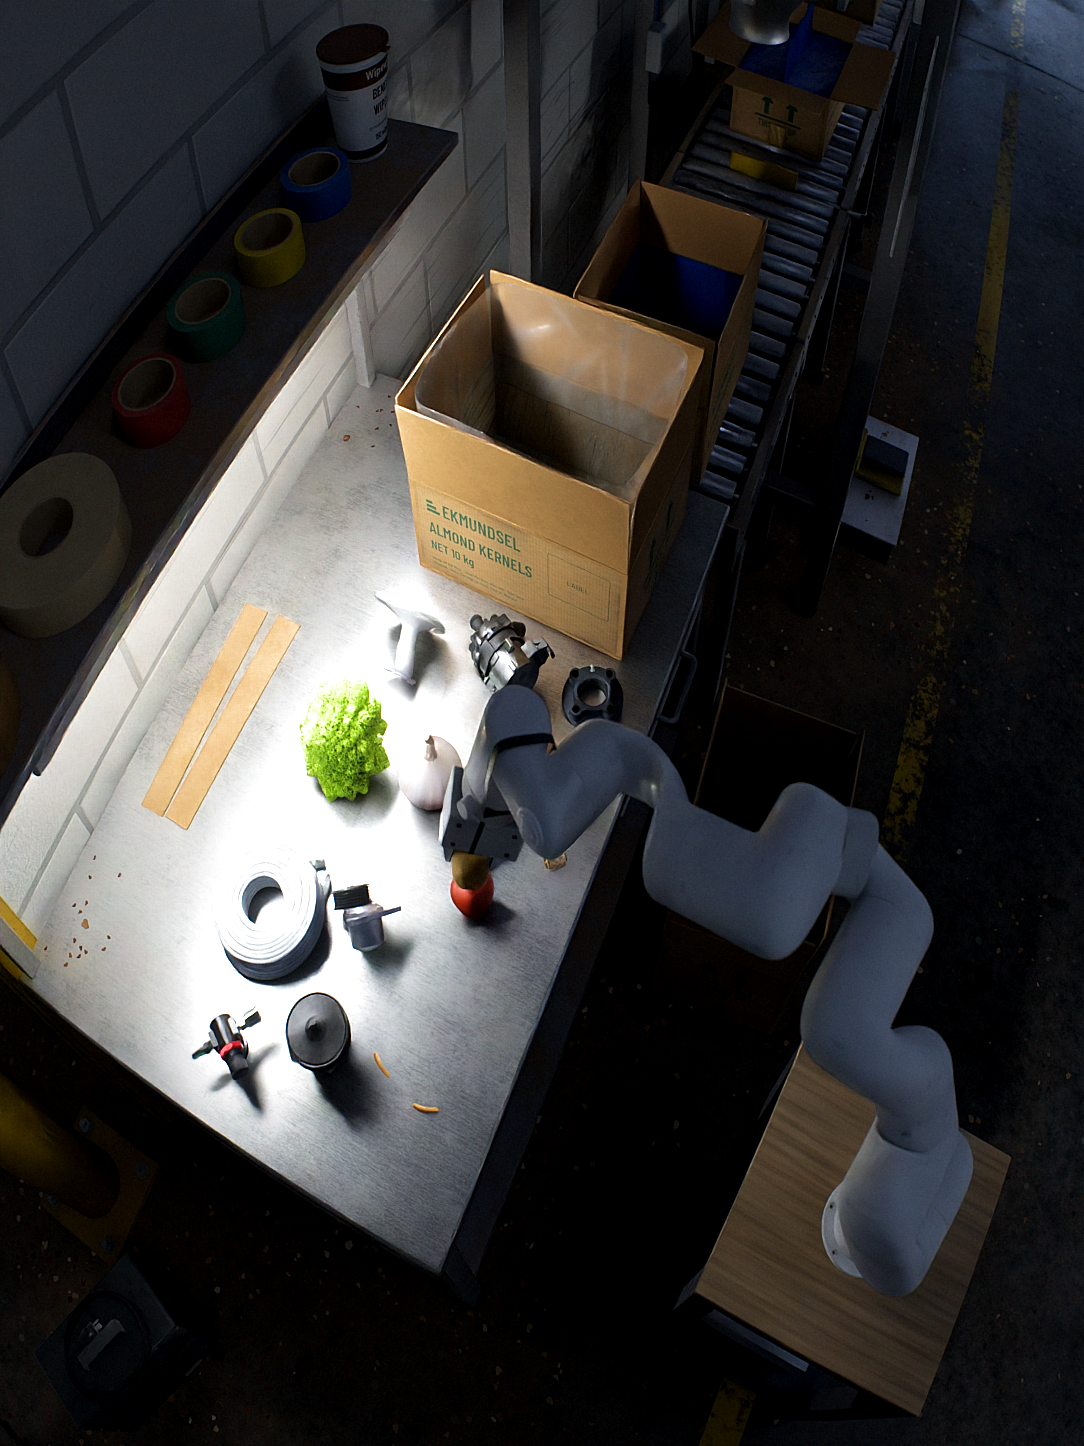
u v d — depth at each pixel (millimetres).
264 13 1326
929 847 2418
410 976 1441
